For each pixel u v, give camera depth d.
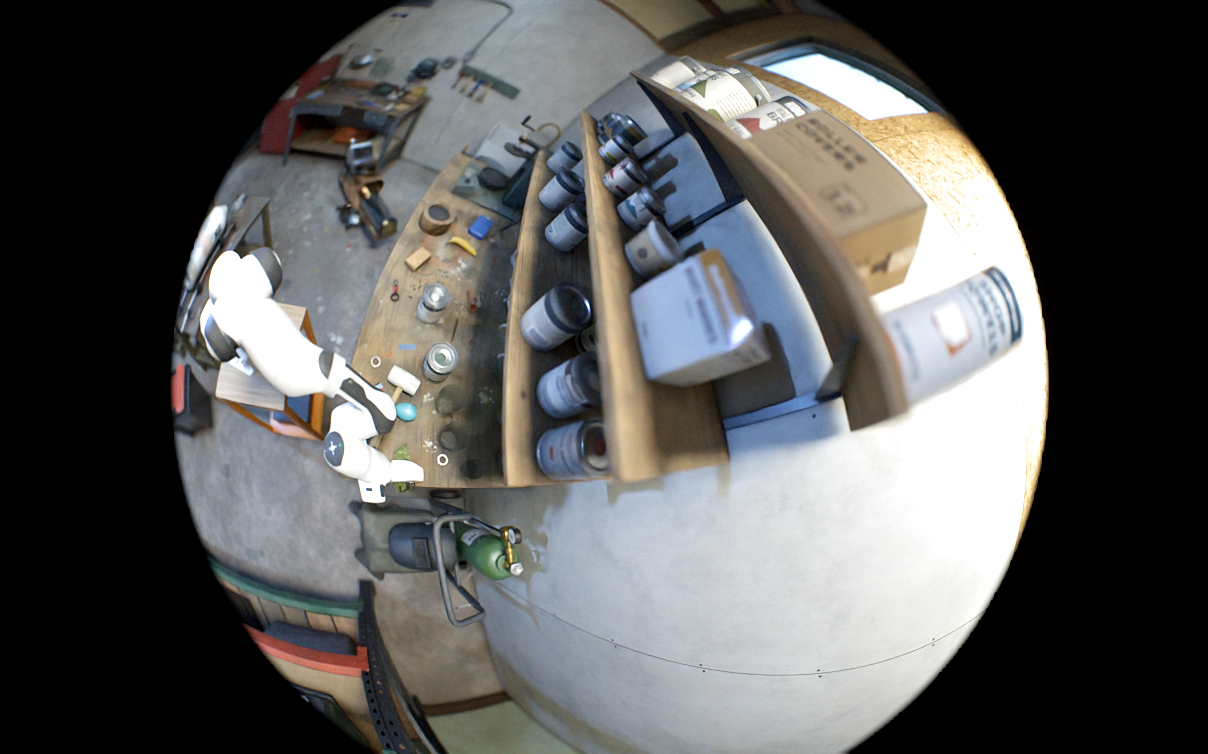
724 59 0.619
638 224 0.496
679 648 0.455
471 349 0.993
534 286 0.631
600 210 0.429
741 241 0.566
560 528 0.837
